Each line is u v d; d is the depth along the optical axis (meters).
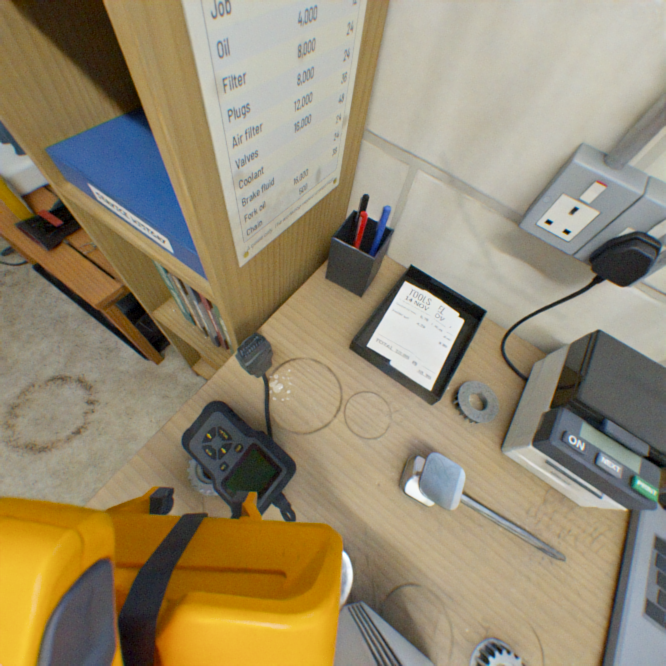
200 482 0.349
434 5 0.315
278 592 0.133
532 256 0.436
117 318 0.879
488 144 0.373
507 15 0.291
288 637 0.112
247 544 0.161
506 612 0.349
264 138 0.279
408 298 0.517
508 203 0.406
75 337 1.174
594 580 0.375
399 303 0.510
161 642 0.110
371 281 0.533
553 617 0.353
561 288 0.444
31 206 0.880
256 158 0.285
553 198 0.336
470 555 0.370
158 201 0.401
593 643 0.347
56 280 1.246
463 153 0.395
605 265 0.329
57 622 0.062
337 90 0.328
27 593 0.059
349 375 0.453
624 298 0.405
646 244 0.307
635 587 0.361
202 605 0.113
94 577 0.072
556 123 0.325
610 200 0.310
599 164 0.305
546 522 0.398
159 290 0.750
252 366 0.344
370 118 0.432
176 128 0.209
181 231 0.384
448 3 0.308
